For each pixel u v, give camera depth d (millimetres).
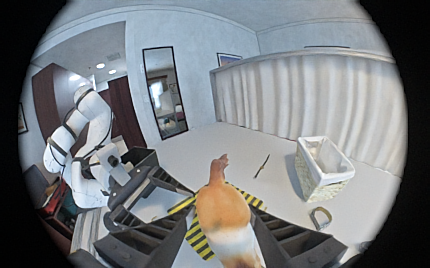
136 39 975
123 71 2762
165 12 1018
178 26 1261
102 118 222
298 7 769
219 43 1821
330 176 154
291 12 1014
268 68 562
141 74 1216
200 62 1714
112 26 674
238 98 877
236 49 2116
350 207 101
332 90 299
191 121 1894
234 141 721
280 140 623
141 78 1234
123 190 116
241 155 564
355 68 147
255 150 582
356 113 210
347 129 273
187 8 1144
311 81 384
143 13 824
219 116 1163
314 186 192
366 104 150
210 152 640
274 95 609
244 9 1278
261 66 591
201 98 1908
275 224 50
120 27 805
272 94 617
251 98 764
